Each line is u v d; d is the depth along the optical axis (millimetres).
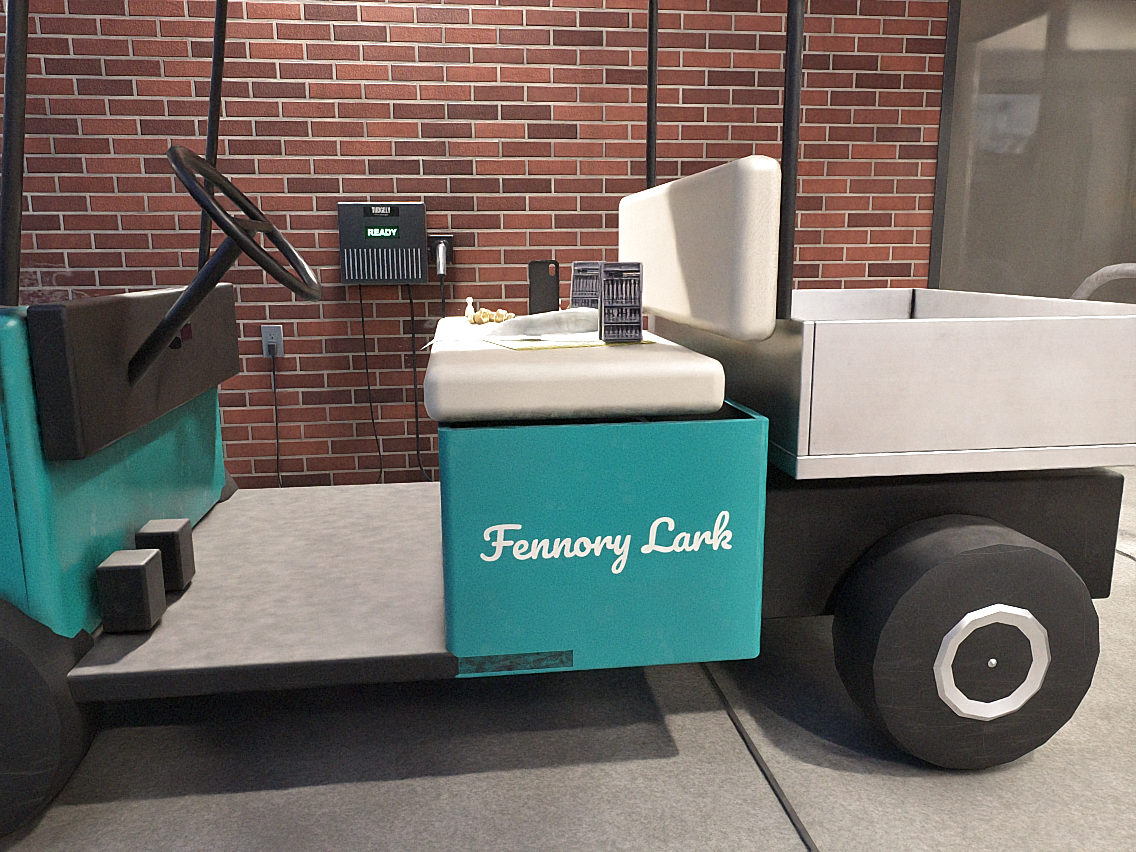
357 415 3452
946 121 3514
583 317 1840
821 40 3396
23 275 3196
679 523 1413
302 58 3173
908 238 3598
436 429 3503
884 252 3596
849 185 3523
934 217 3586
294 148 3229
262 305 3324
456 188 3331
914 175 3549
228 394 3373
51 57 3069
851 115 3468
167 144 3172
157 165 3181
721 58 3361
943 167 3549
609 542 1404
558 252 3427
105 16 3066
